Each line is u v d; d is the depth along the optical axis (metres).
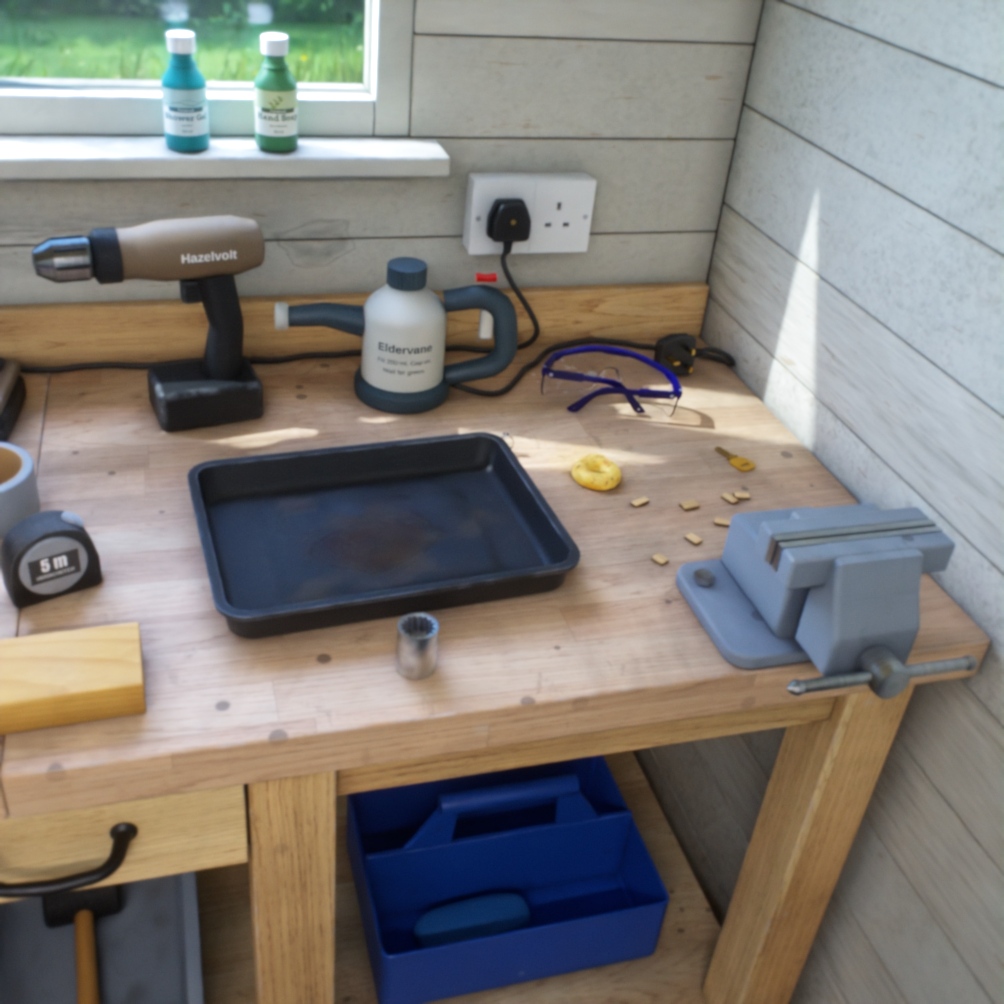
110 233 1.012
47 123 1.102
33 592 0.874
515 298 1.323
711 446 1.185
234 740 0.778
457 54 1.167
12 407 1.096
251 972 1.327
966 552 0.974
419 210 1.251
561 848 1.422
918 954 1.086
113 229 1.018
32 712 0.761
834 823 1.100
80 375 1.206
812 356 1.185
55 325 1.192
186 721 0.789
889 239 1.044
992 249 0.917
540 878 1.445
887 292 1.053
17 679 0.770
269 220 1.212
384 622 0.898
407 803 1.491
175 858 0.867
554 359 1.217
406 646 0.828
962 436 0.967
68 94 1.096
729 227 1.338
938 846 1.043
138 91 1.126
